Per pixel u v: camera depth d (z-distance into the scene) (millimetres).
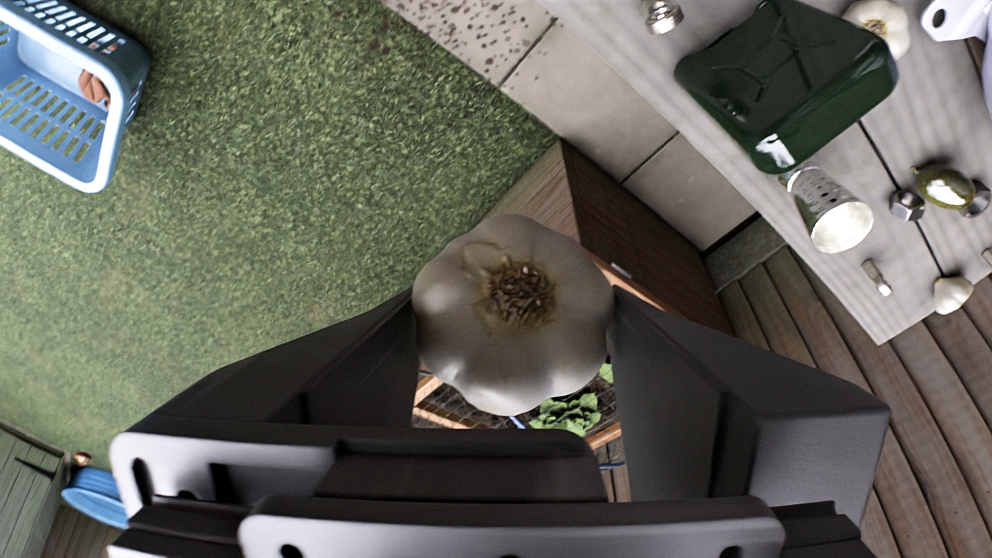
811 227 315
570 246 117
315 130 1240
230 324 1774
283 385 67
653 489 92
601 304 113
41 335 1824
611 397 1415
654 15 266
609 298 115
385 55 1111
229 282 1619
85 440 2534
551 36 1090
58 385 2108
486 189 1386
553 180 1179
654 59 319
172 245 1494
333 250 1531
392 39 1085
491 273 110
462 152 1301
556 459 51
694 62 299
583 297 112
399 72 1141
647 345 97
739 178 386
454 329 107
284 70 1121
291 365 74
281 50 1086
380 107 1203
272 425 55
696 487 72
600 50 314
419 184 1369
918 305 505
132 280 1601
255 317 1748
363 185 1365
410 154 1301
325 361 76
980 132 346
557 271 113
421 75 1147
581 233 986
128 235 1457
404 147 1286
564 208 1075
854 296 490
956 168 352
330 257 1551
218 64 1096
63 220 1396
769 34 257
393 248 1532
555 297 111
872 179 385
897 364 960
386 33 1074
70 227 1419
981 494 712
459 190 1386
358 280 1626
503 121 1241
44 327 1784
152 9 981
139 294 1652
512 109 1218
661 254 1261
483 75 1153
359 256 1551
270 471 54
